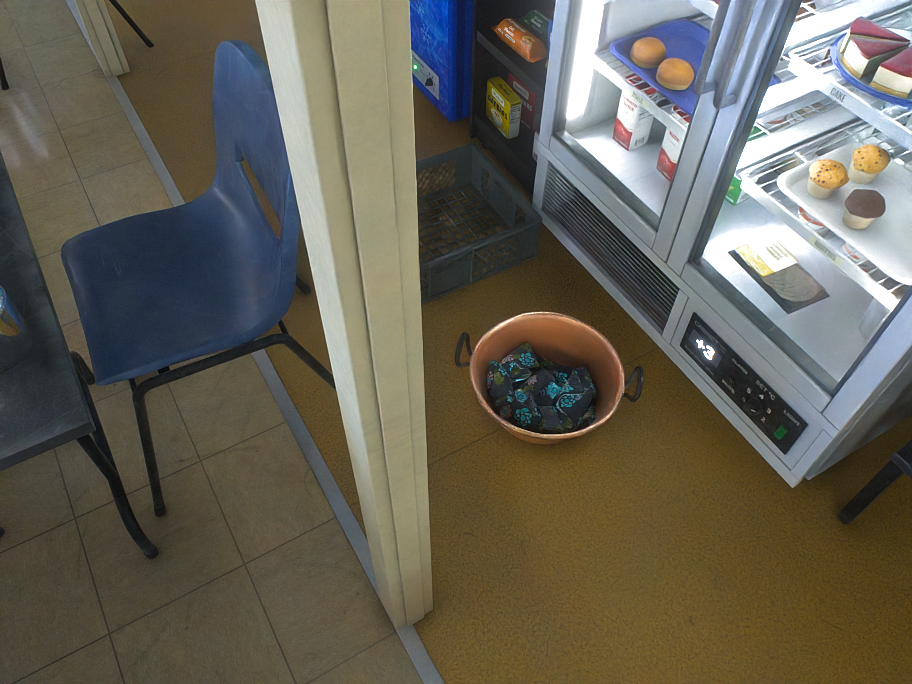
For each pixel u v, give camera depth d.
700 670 1.532
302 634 1.566
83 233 1.624
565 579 1.644
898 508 1.756
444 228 2.302
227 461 1.812
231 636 1.562
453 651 1.549
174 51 2.892
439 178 2.455
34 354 1.086
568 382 1.876
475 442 1.852
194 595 1.614
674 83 1.736
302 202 0.687
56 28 2.983
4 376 1.062
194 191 2.403
